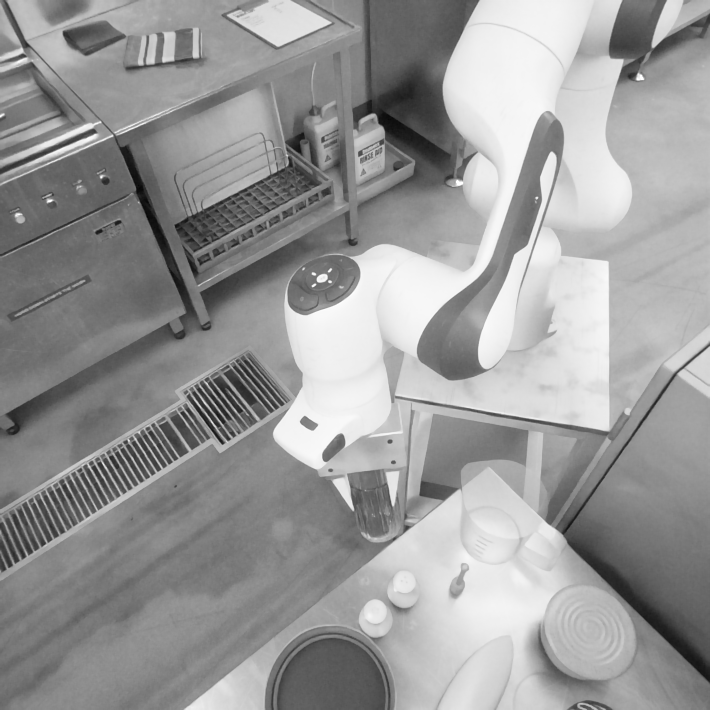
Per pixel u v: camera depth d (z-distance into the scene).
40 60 1.856
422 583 0.917
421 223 2.650
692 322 2.253
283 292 2.453
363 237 2.617
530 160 0.528
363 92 2.975
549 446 1.986
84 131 1.600
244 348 2.294
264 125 2.385
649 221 2.581
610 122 3.009
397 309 0.562
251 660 0.867
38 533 2.030
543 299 1.095
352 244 2.585
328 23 1.883
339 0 2.563
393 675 0.846
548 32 0.537
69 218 1.672
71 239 1.731
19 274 1.700
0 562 1.978
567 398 1.106
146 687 1.630
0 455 2.077
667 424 0.720
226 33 1.889
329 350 0.532
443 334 0.527
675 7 0.596
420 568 0.931
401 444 0.662
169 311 2.151
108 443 2.082
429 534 0.961
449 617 0.887
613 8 0.597
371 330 0.545
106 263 1.857
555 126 0.538
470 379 1.141
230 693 0.844
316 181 2.441
